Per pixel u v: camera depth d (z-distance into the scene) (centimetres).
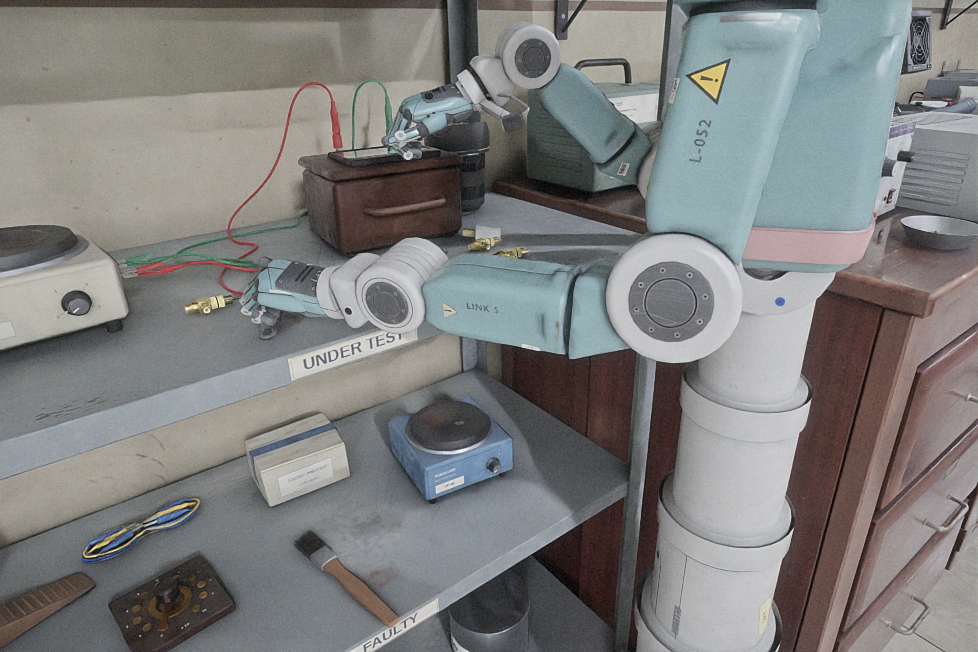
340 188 73.0
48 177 77.0
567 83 62.4
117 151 80.5
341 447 95.3
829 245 44.5
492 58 61.1
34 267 53.4
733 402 56.6
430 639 114.7
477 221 92.2
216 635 72.5
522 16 111.2
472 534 86.5
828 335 74.8
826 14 40.2
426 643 113.9
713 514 61.3
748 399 56.2
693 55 34.1
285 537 86.6
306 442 95.0
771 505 60.4
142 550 84.9
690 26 34.1
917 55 192.1
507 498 93.1
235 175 90.2
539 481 96.5
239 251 81.2
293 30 88.8
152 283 71.0
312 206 81.3
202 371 51.9
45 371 52.4
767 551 60.7
